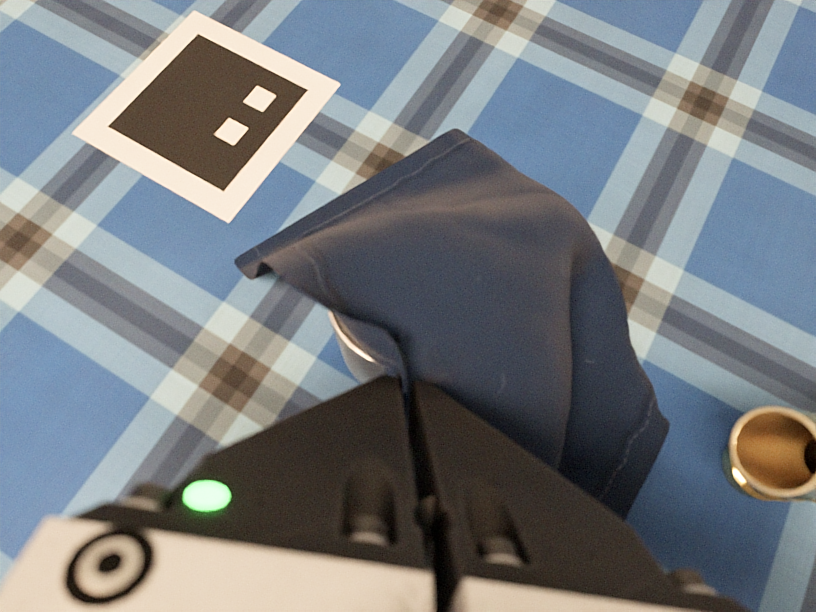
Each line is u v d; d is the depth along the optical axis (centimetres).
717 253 19.4
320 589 5.5
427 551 8.0
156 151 20.2
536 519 7.7
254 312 18.1
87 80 21.3
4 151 20.0
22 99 20.9
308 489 7.2
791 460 13.2
